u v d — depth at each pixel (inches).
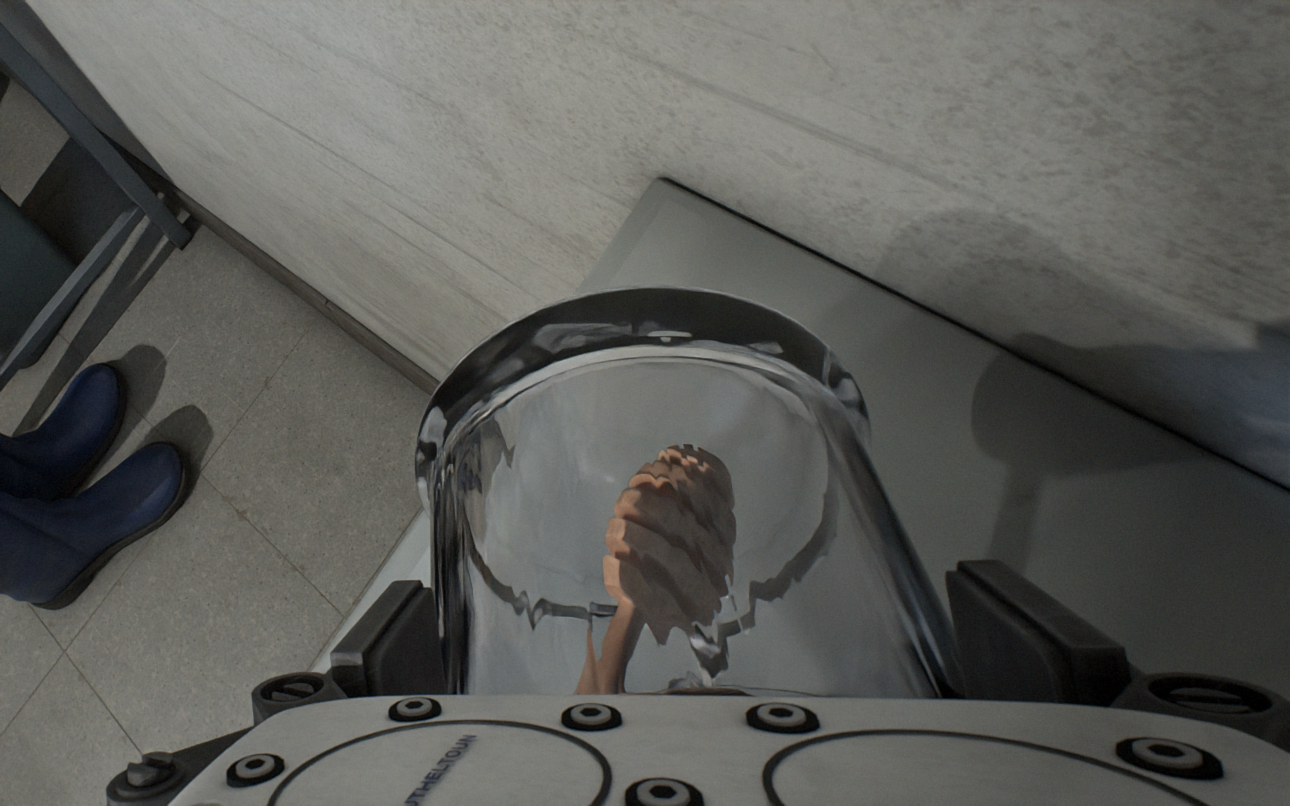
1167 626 9.51
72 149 66.46
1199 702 3.62
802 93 10.24
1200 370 9.36
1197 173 7.63
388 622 5.59
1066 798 2.41
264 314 54.68
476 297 27.24
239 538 48.84
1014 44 7.87
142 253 59.90
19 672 49.54
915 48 8.65
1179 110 7.31
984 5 7.78
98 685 47.76
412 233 26.54
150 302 57.89
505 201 19.30
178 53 28.96
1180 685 3.75
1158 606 9.60
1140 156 7.88
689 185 13.53
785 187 11.88
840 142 10.44
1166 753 2.59
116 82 41.37
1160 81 7.22
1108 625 9.67
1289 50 6.39
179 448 51.53
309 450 49.79
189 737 45.05
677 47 11.14
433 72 16.67
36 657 49.60
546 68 13.73
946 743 2.82
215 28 24.00
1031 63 7.90
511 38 13.75
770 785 2.58
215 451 51.65
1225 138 7.22
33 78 44.20
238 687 45.35
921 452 10.95
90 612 49.75
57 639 49.67
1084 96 7.80
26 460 49.73
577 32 12.40
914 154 9.77
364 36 17.57
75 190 64.49
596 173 15.33
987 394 11.00
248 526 48.98
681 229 13.21
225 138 34.37
